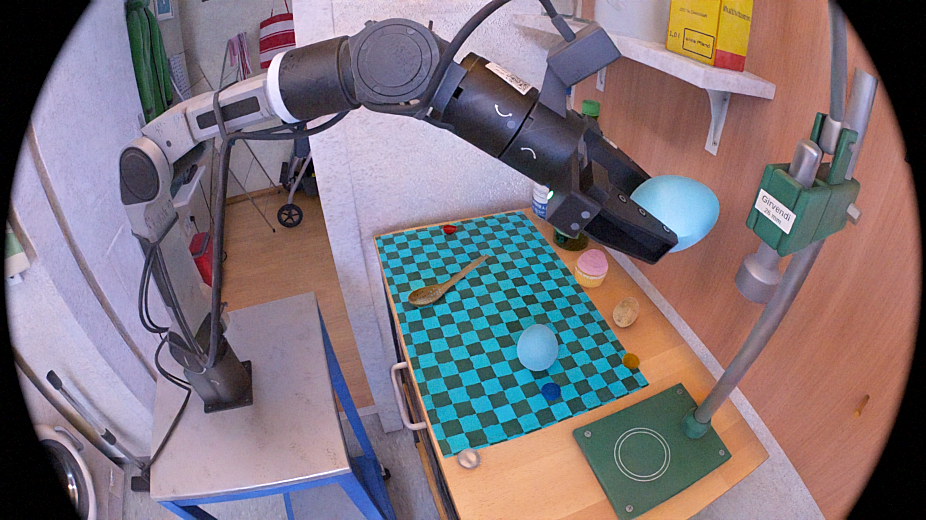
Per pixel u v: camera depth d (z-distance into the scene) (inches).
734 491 19.67
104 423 38.65
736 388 19.94
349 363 67.12
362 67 9.14
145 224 12.94
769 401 16.78
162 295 15.63
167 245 14.47
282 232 97.84
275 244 93.86
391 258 30.87
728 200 18.33
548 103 9.65
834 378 12.42
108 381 34.57
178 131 10.35
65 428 30.05
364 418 58.87
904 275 8.41
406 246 32.03
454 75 9.17
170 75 67.96
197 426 19.44
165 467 16.84
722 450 17.18
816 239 8.83
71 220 29.36
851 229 11.05
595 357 23.48
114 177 40.58
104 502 34.40
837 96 6.45
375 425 57.99
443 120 10.08
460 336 24.95
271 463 18.36
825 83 10.40
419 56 8.90
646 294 27.73
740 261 18.29
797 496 14.23
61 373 31.22
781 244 8.36
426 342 24.56
